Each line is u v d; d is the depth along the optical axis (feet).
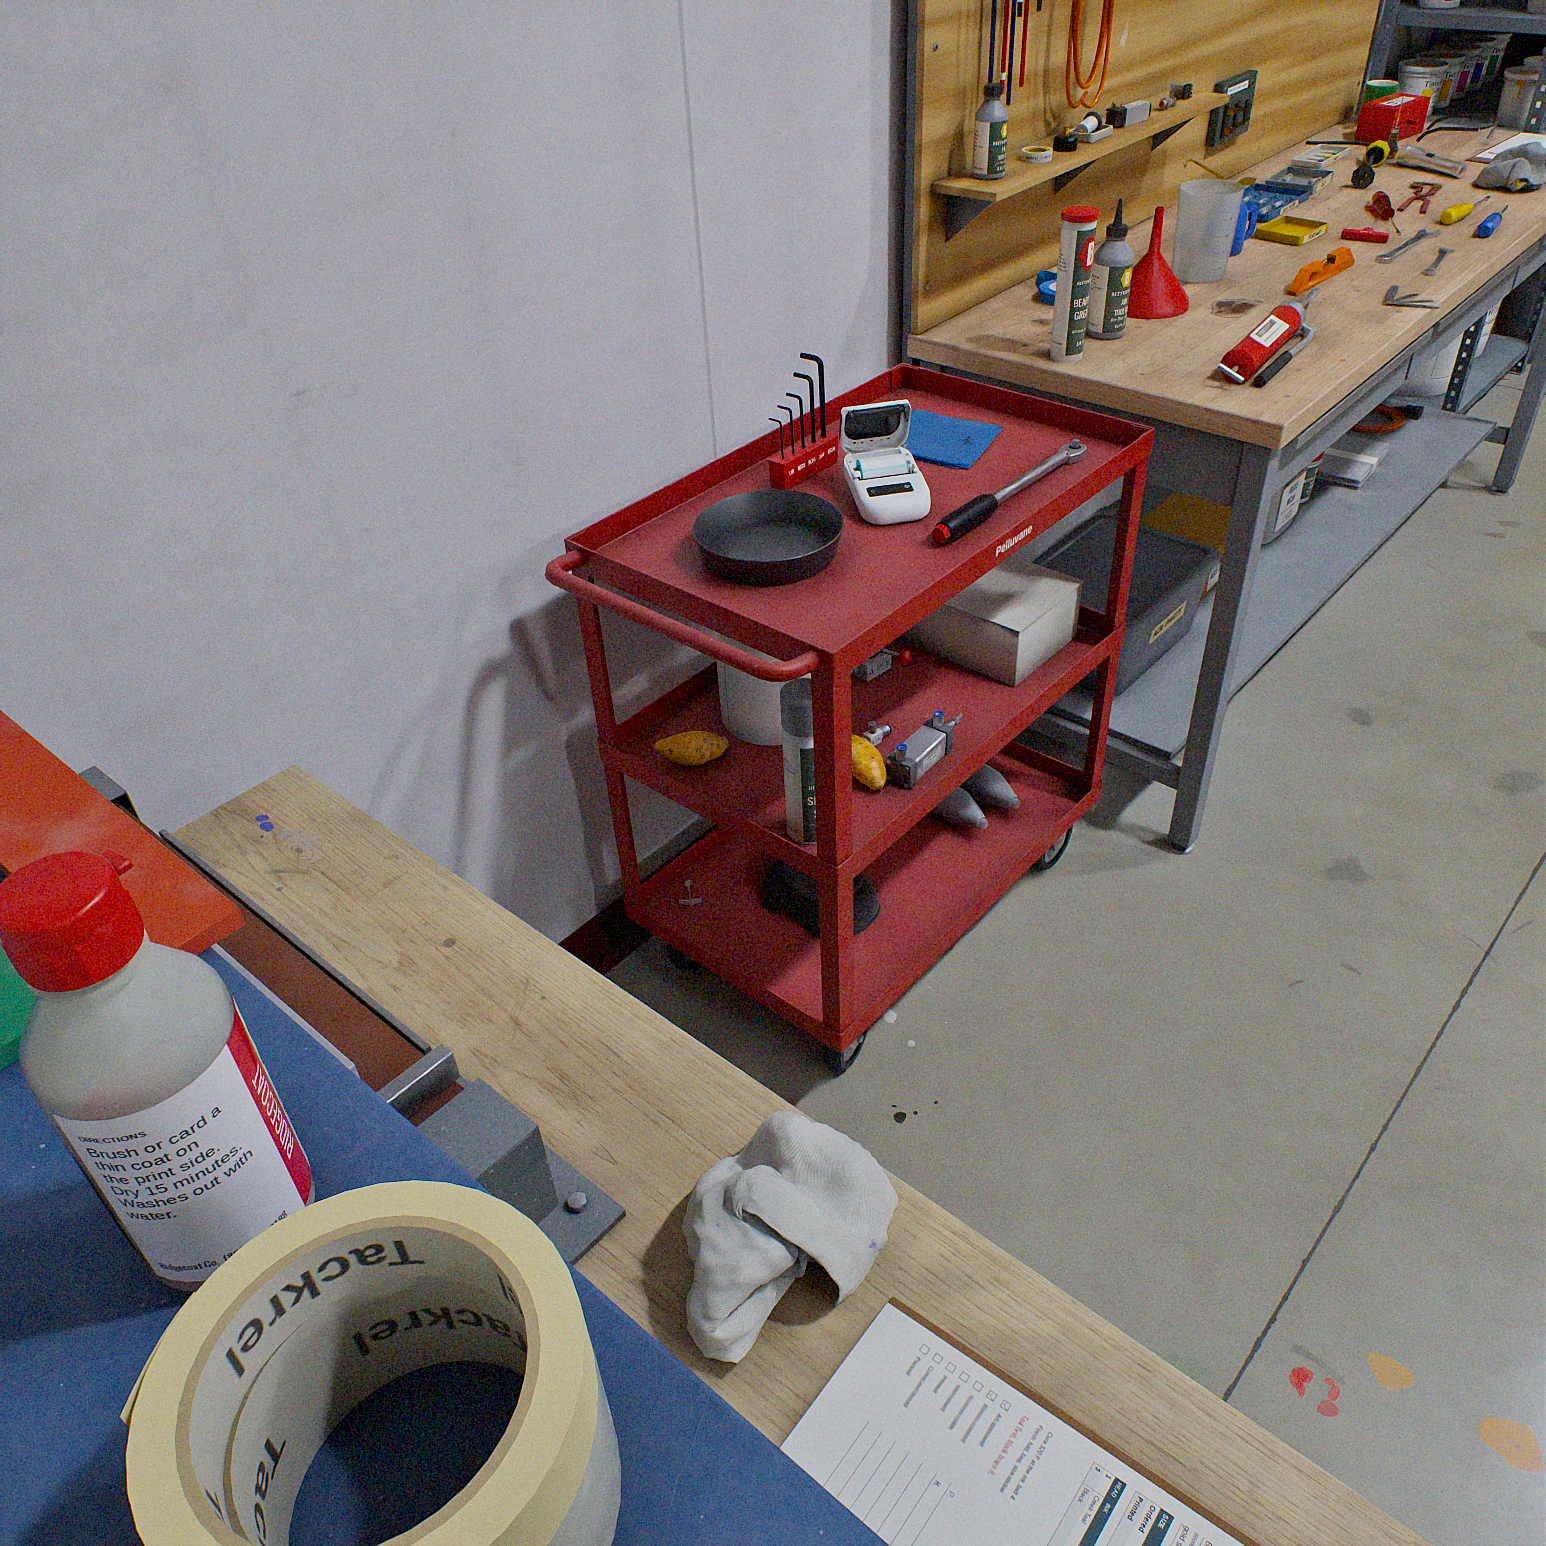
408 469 5.395
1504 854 8.048
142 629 4.776
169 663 4.911
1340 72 10.563
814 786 5.740
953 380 7.049
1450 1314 5.748
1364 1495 5.179
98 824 1.818
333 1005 3.044
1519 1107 6.583
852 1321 2.789
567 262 5.606
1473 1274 5.890
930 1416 2.609
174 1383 0.961
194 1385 0.959
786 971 6.869
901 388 7.277
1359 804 8.488
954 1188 6.374
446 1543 0.865
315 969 3.140
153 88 4.103
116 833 1.800
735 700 6.483
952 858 7.504
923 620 7.078
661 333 6.194
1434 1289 5.843
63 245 4.081
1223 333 7.254
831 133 6.554
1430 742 8.965
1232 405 6.475
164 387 4.494
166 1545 0.873
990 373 7.248
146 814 5.086
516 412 5.711
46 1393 1.202
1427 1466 5.253
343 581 5.365
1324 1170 6.352
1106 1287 5.928
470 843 6.554
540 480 5.971
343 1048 2.939
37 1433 1.173
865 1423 2.604
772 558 5.783
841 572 5.673
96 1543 1.097
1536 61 11.209
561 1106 3.276
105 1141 1.108
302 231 4.654
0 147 3.851
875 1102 6.804
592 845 7.322
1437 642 9.930
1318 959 7.440
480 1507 0.882
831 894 5.784
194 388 4.576
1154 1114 6.659
